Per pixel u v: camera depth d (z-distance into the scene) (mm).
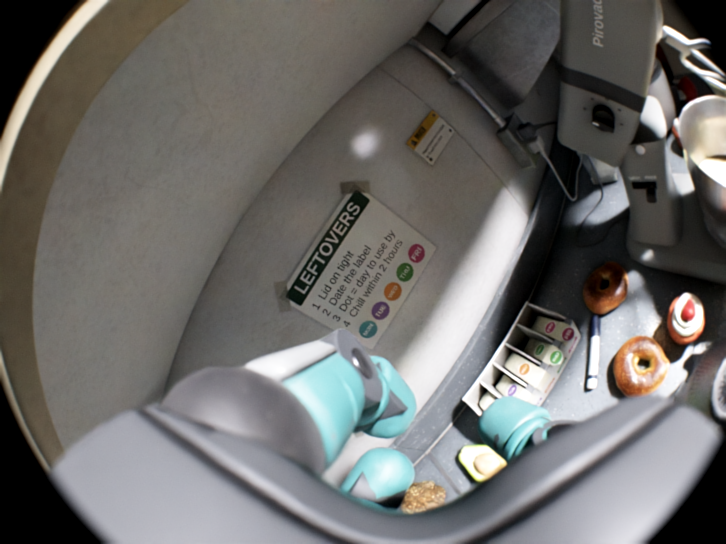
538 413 60
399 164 355
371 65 297
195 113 80
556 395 268
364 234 344
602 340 247
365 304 352
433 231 382
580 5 60
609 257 301
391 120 346
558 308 366
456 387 399
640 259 218
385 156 347
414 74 352
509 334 349
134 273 96
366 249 347
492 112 392
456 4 244
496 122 404
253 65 92
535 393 263
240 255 294
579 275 355
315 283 328
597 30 70
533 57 258
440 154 377
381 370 73
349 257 340
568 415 225
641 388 128
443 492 282
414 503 275
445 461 347
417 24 272
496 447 62
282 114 183
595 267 325
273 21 72
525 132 372
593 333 260
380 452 75
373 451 76
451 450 358
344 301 342
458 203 394
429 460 376
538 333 301
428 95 363
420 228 374
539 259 449
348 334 63
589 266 340
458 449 348
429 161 368
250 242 297
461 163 392
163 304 161
